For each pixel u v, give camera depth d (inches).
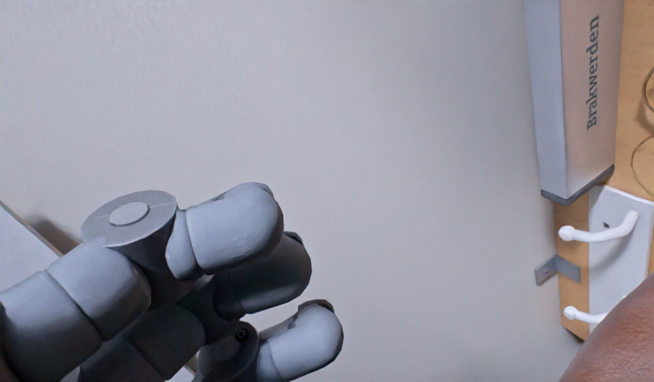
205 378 3.50
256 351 3.61
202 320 3.38
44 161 6.73
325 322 3.74
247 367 3.51
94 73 6.58
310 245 10.02
